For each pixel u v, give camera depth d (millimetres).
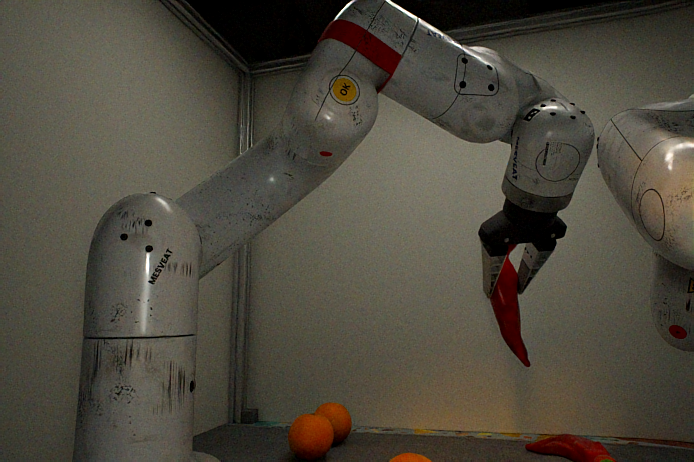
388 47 432
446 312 995
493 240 566
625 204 339
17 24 634
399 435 919
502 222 562
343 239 1085
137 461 313
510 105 458
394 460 536
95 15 760
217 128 1091
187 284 354
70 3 716
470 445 839
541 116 479
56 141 677
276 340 1089
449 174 1042
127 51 826
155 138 884
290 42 1355
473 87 449
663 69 955
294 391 1057
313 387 1047
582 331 918
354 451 816
